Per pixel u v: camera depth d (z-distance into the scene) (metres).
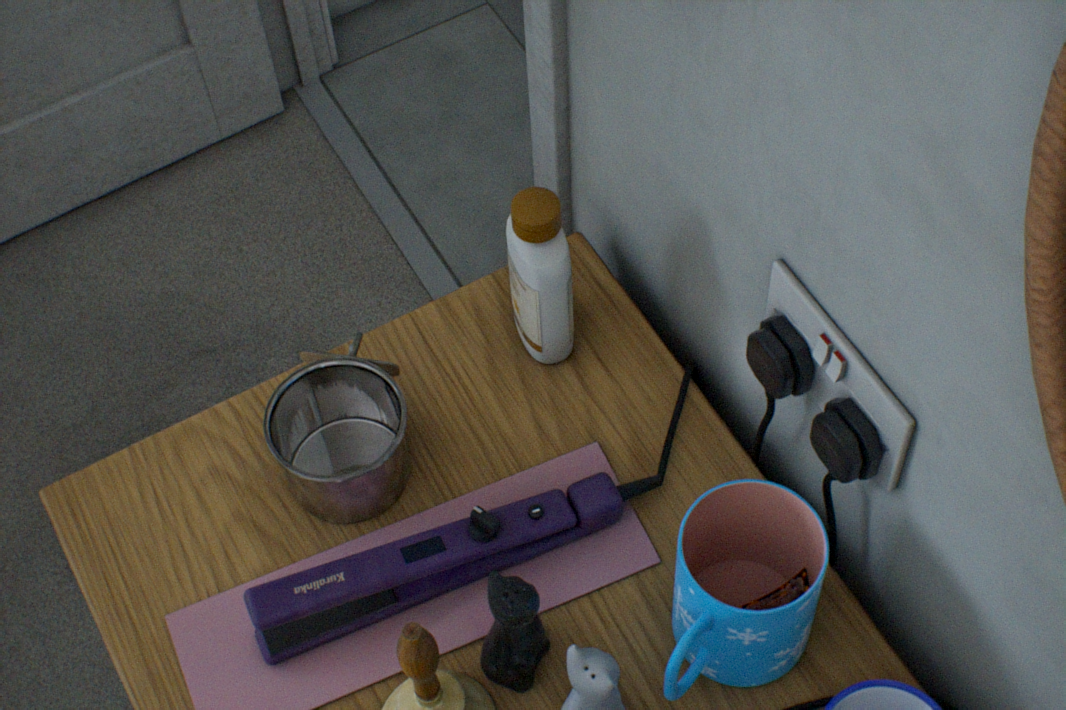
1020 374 0.823
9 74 2.089
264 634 1.094
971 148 0.770
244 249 2.266
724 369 1.210
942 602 1.039
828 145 0.900
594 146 1.249
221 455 1.195
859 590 1.163
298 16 2.318
